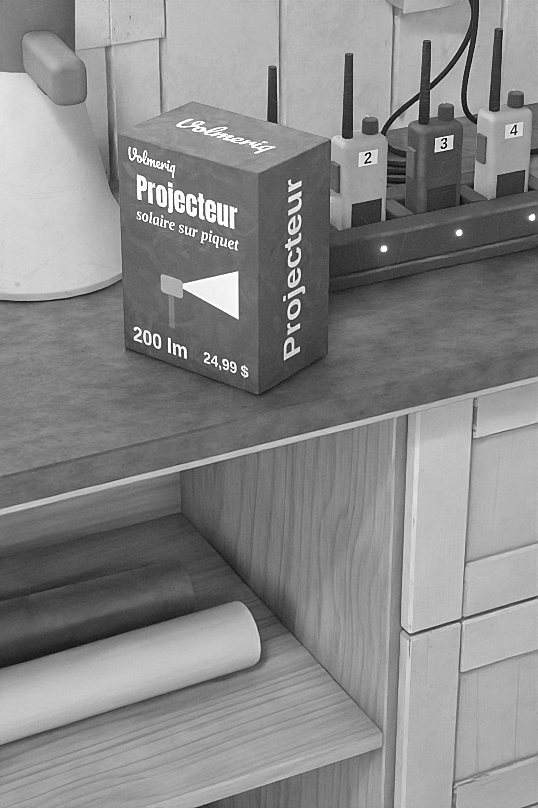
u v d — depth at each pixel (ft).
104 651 6.628
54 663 6.566
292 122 7.447
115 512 7.685
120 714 6.702
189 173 5.574
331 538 6.666
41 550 7.576
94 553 7.559
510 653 6.640
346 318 6.172
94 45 6.927
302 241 5.683
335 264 6.283
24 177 6.201
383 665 6.522
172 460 5.566
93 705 6.587
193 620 6.778
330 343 6.024
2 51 6.080
